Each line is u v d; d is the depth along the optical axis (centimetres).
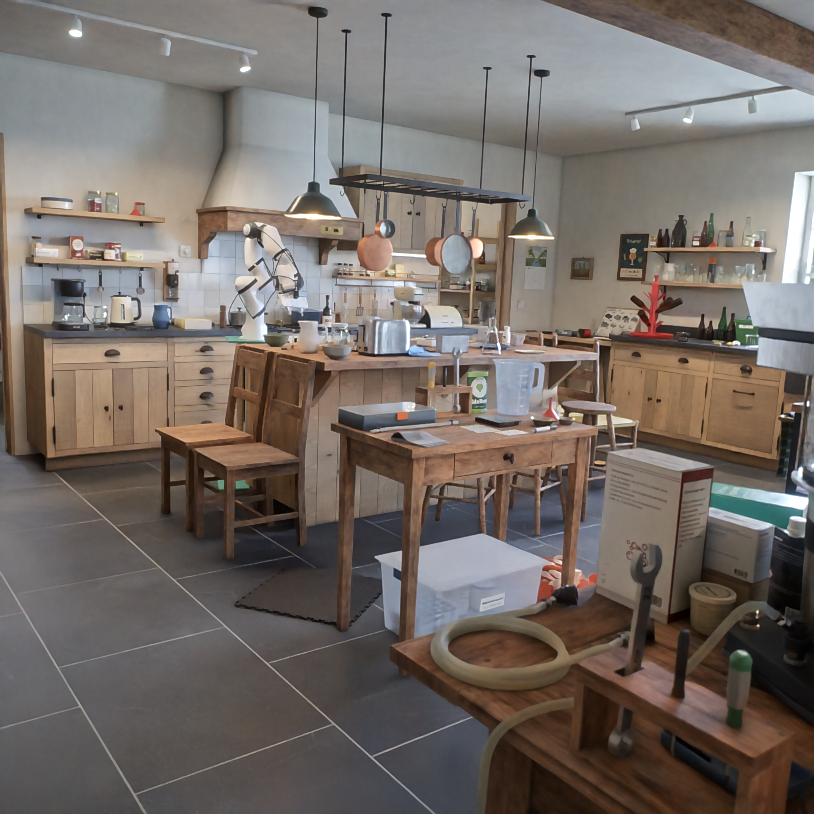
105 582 336.4
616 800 89.1
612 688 91.2
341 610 298.0
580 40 429.2
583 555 396.4
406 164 705.7
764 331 114.1
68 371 504.3
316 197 404.9
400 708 248.3
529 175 796.9
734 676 82.0
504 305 812.8
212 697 249.9
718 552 138.7
